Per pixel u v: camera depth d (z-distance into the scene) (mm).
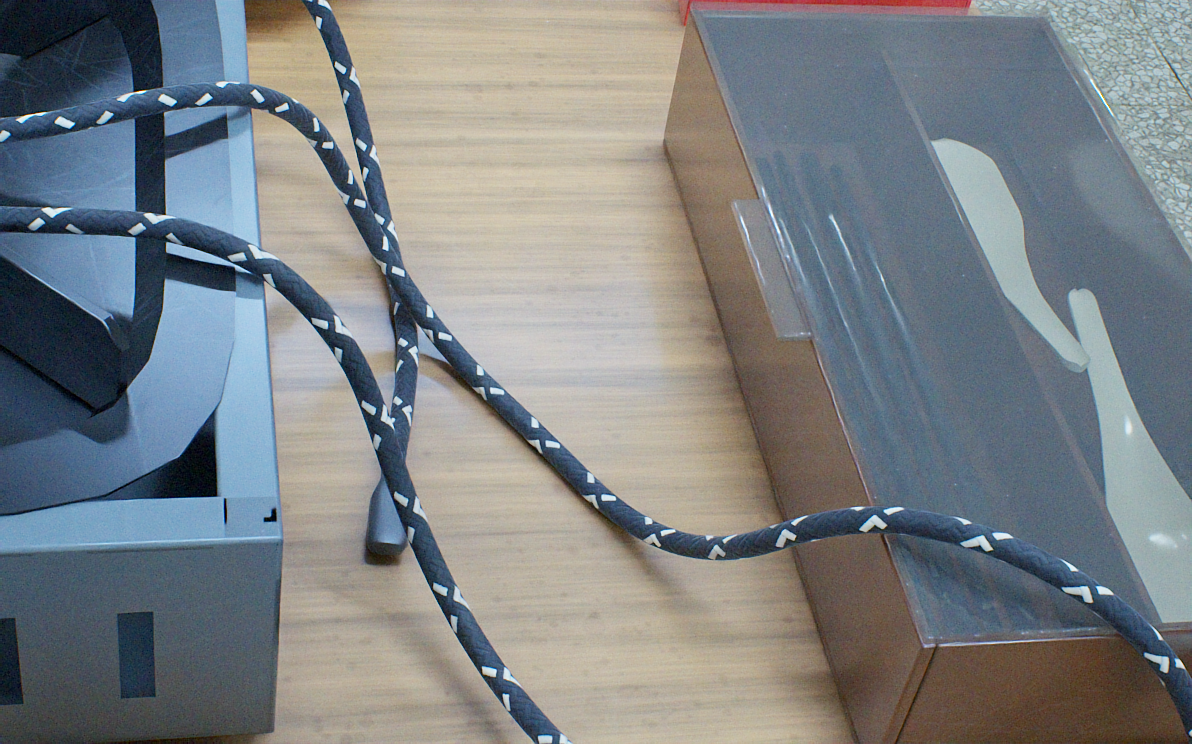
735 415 591
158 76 538
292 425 562
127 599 425
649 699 507
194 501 424
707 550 516
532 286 622
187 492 518
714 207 623
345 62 612
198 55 545
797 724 508
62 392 460
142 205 509
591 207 657
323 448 557
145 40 556
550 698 503
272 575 428
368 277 615
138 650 478
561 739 469
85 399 456
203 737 480
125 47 564
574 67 716
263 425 444
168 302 469
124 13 570
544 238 641
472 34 723
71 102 542
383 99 686
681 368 603
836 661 517
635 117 698
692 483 567
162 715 456
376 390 490
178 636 437
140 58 554
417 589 524
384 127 674
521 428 568
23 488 419
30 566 412
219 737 481
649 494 562
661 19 749
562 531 547
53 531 413
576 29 735
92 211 479
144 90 543
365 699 495
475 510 548
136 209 511
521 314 612
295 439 559
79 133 532
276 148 657
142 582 422
